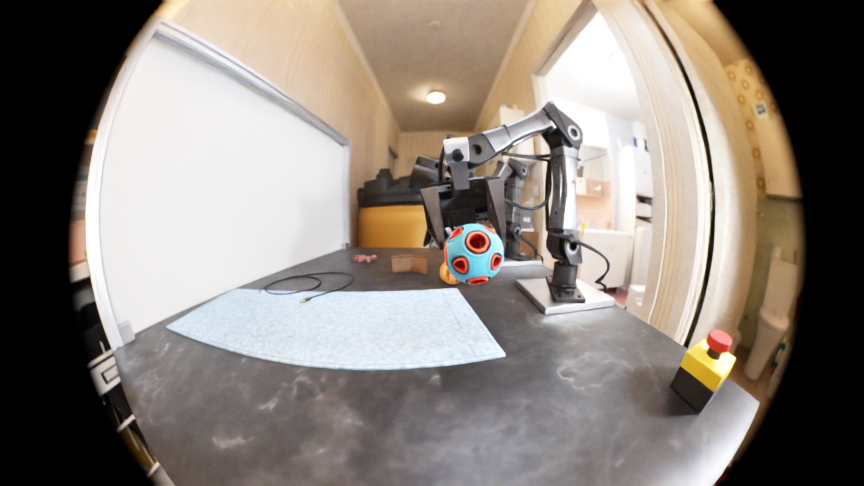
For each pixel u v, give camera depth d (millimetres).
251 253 543
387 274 699
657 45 176
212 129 299
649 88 317
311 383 192
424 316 390
